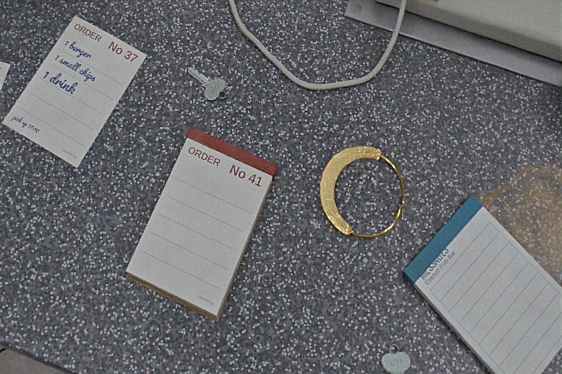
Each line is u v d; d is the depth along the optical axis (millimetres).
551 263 531
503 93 585
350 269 527
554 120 576
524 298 513
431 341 508
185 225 527
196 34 602
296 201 547
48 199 545
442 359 504
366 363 502
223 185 539
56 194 547
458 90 585
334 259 530
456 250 526
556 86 586
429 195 550
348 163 555
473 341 501
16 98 577
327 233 538
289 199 548
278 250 532
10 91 580
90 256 529
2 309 513
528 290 515
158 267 515
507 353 498
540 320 507
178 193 536
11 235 534
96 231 536
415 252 533
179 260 517
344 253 532
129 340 506
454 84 588
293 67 592
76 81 582
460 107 580
